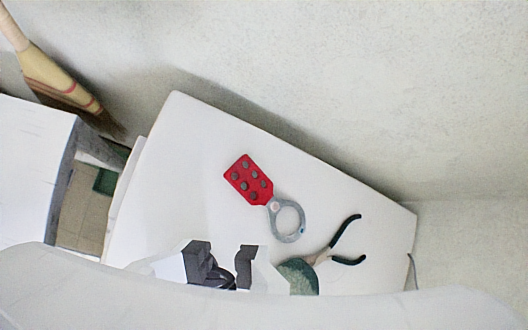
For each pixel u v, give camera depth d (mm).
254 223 239
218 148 229
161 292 53
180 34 185
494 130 159
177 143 209
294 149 275
